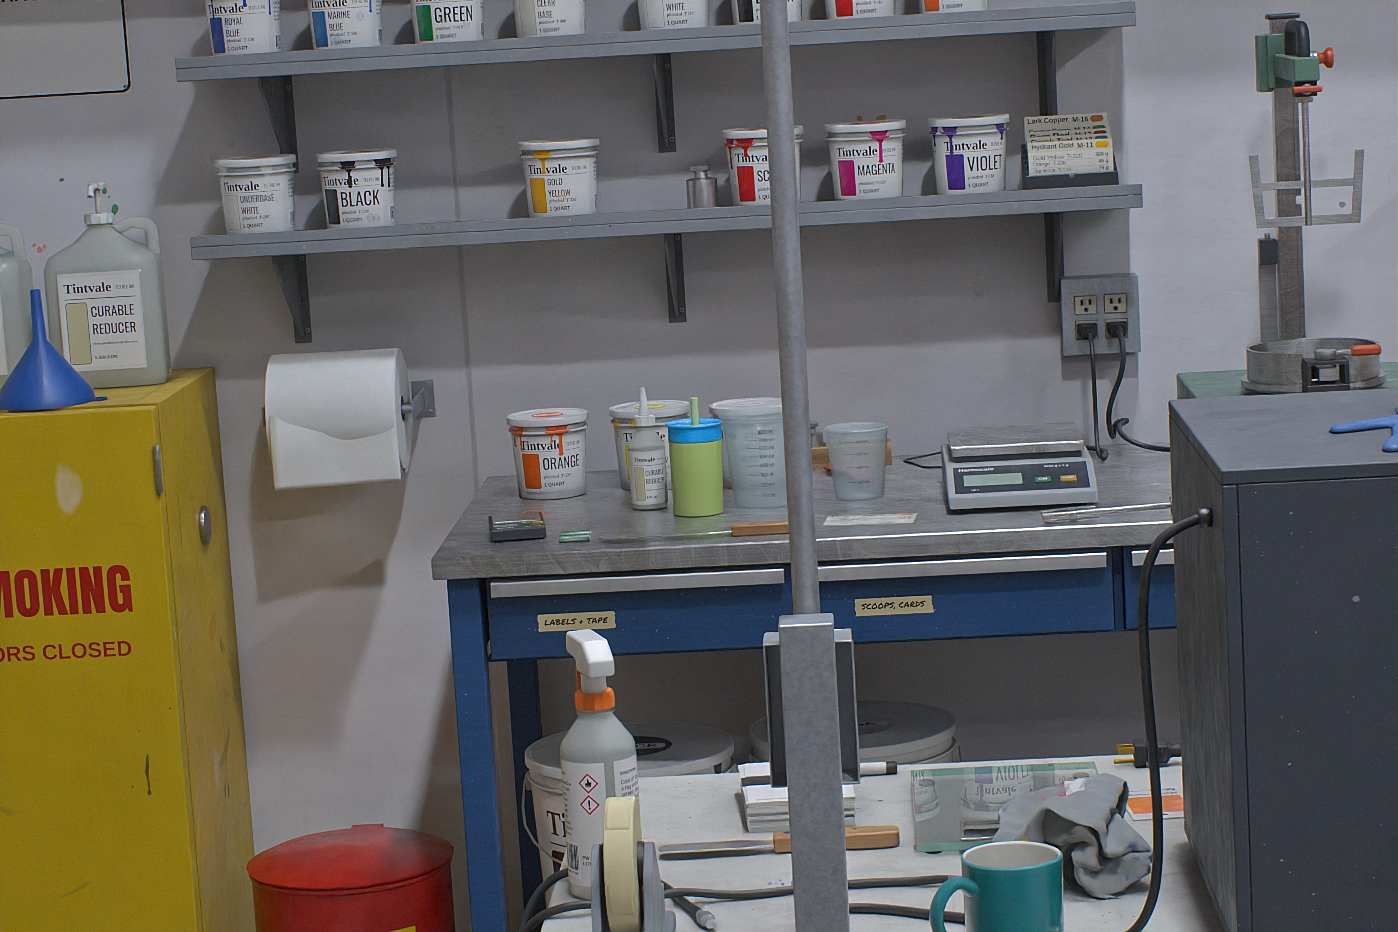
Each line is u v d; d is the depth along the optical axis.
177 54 5.070
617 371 5.118
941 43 5.015
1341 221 4.618
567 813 2.806
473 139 5.070
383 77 5.062
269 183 4.911
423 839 4.950
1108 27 4.765
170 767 4.764
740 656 5.180
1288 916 2.480
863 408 5.109
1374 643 2.444
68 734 4.763
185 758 4.780
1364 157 5.014
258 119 5.081
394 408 4.932
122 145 5.097
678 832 3.012
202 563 4.964
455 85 5.059
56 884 4.800
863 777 3.175
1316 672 2.449
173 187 5.103
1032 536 4.391
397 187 5.088
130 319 4.902
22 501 4.712
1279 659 2.449
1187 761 2.815
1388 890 2.473
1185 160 5.027
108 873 4.794
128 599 4.727
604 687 2.799
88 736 4.762
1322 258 5.041
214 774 4.972
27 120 5.097
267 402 4.943
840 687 2.536
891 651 5.168
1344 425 2.576
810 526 2.493
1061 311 5.038
